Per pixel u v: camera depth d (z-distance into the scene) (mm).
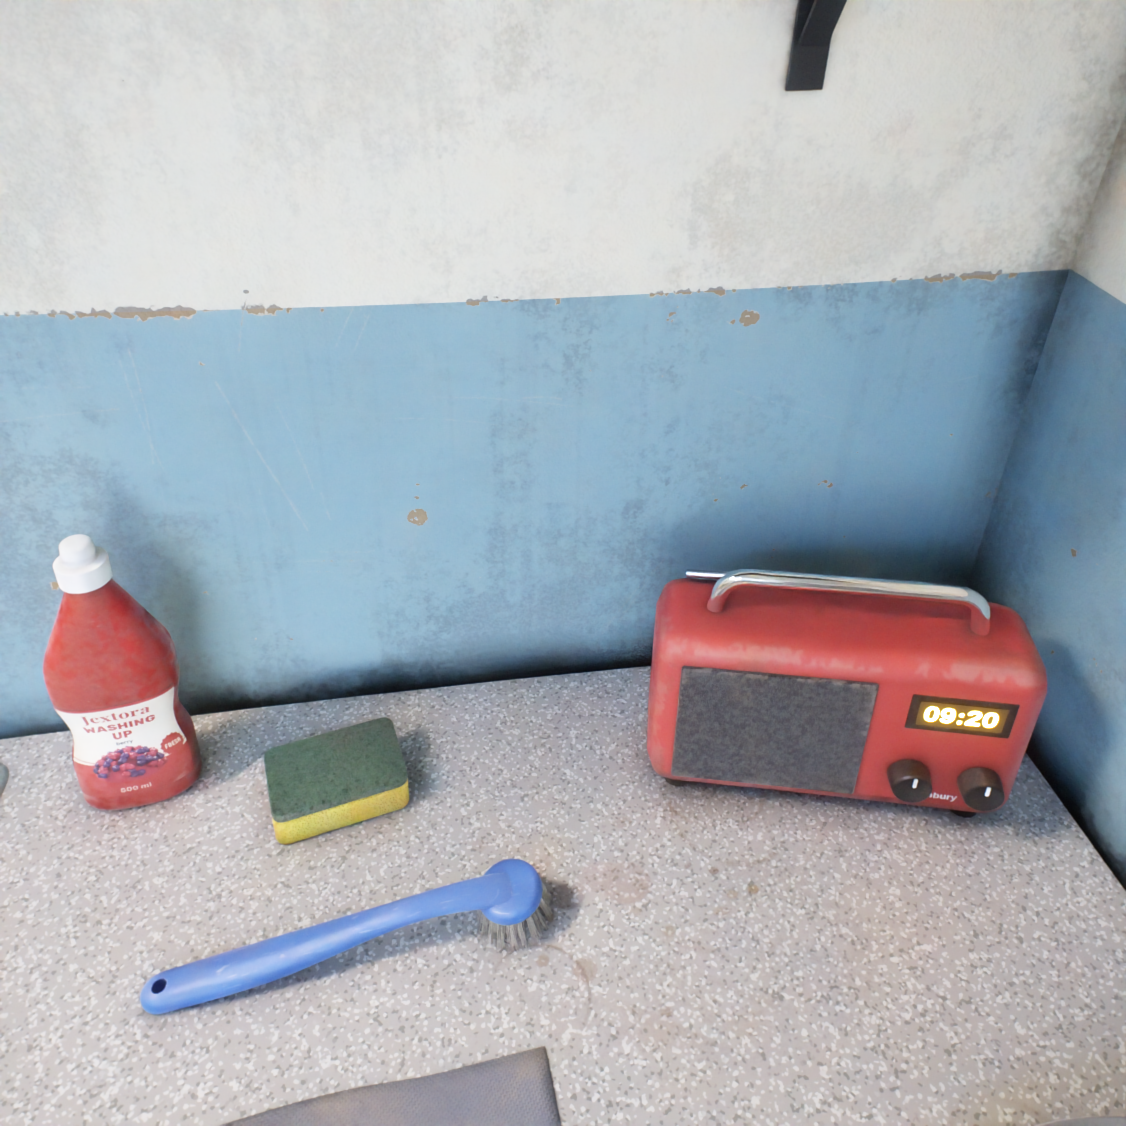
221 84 589
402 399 715
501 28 594
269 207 629
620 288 694
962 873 724
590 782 777
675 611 713
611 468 776
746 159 659
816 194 679
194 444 710
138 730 720
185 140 602
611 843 733
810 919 690
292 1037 624
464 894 655
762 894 704
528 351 709
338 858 721
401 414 721
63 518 726
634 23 604
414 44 591
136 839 735
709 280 701
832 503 829
